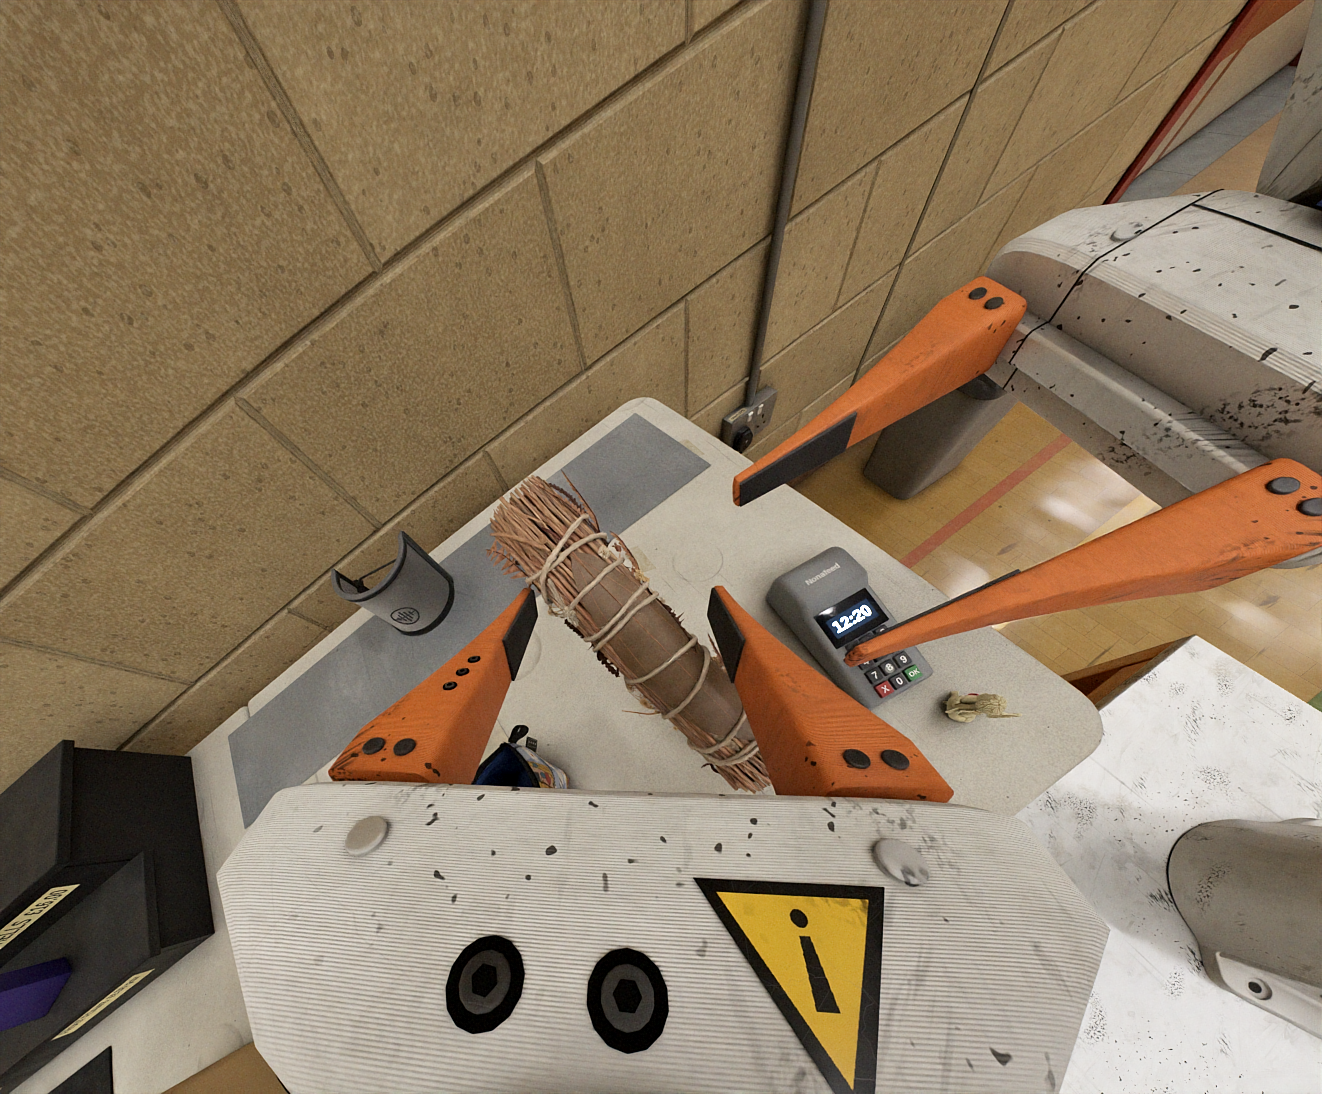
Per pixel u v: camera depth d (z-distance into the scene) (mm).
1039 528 1019
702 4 341
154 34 223
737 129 435
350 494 516
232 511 449
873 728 68
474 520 582
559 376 556
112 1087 442
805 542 425
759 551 437
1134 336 86
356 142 299
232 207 289
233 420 388
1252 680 323
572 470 558
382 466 512
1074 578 82
